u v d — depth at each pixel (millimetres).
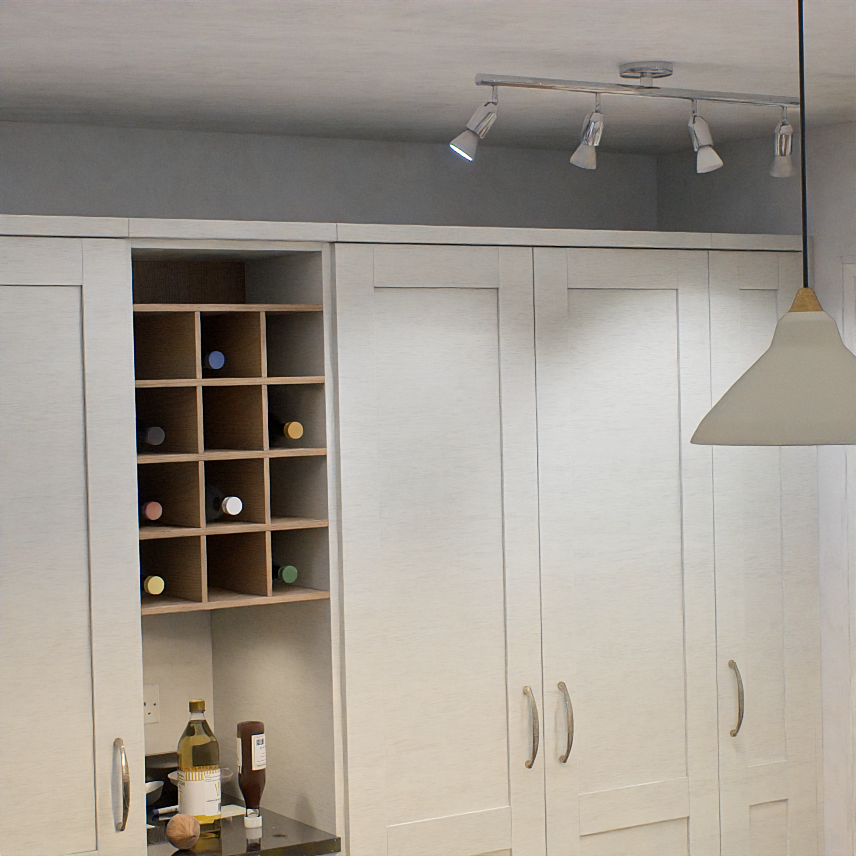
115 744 3649
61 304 3603
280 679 4121
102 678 3643
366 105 4031
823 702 4611
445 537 4055
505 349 4123
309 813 4029
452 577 4065
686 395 4386
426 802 4034
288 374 4047
